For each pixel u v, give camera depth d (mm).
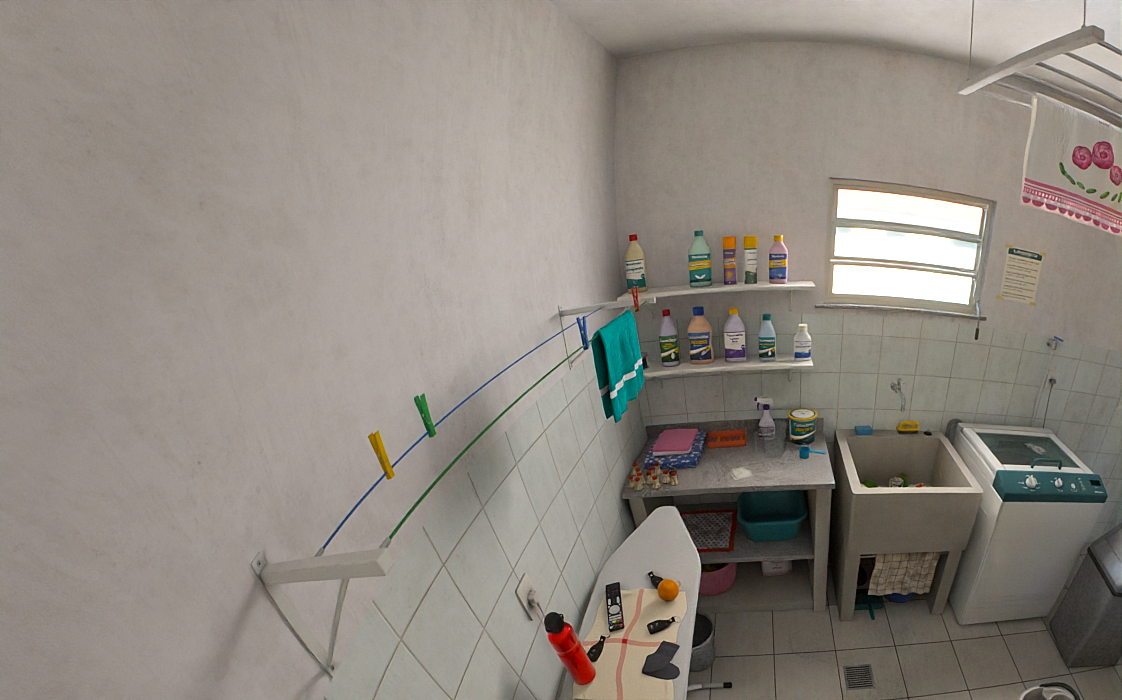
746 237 1523
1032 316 1994
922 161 1445
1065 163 649
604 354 917
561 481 1255
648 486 1845
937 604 2507
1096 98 1037
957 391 2263
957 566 2321
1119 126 1218
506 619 923
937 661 2319
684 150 1294
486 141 488
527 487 1043
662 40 811
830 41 989
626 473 1904
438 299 563
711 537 2303
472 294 675
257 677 200
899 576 2307
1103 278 1843
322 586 357
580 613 1376
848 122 1300
